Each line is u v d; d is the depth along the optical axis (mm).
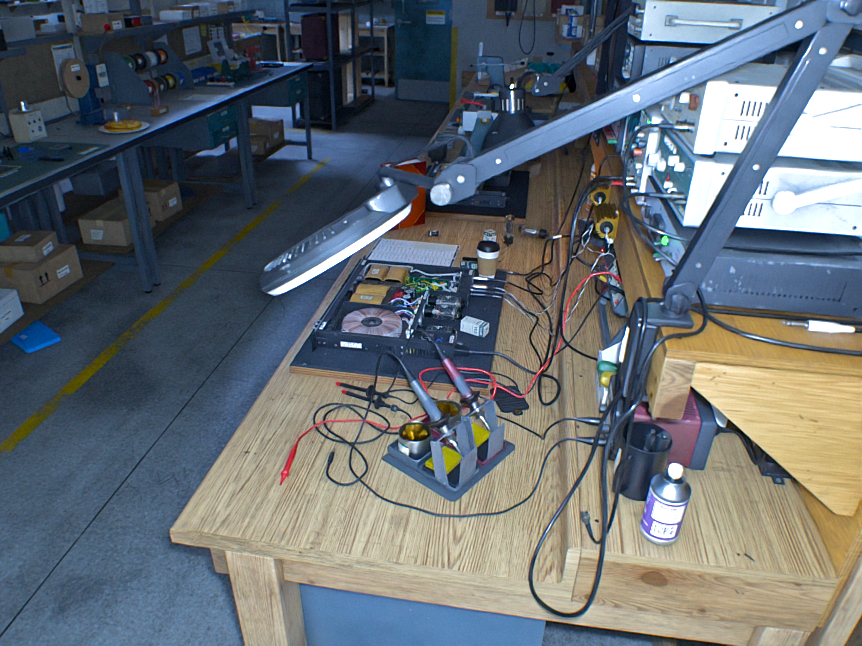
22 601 1942
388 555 1033
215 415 2785
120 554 2117
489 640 1229
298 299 3749
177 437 2651
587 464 1014
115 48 4348
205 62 5505
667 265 923
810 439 833
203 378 3029
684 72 677
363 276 1814
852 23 617
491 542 1060
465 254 2102
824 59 640
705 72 672
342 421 1330
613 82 1794
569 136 737
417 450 1205
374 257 2065
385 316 1591
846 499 870
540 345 1612
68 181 5671
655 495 921
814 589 912
